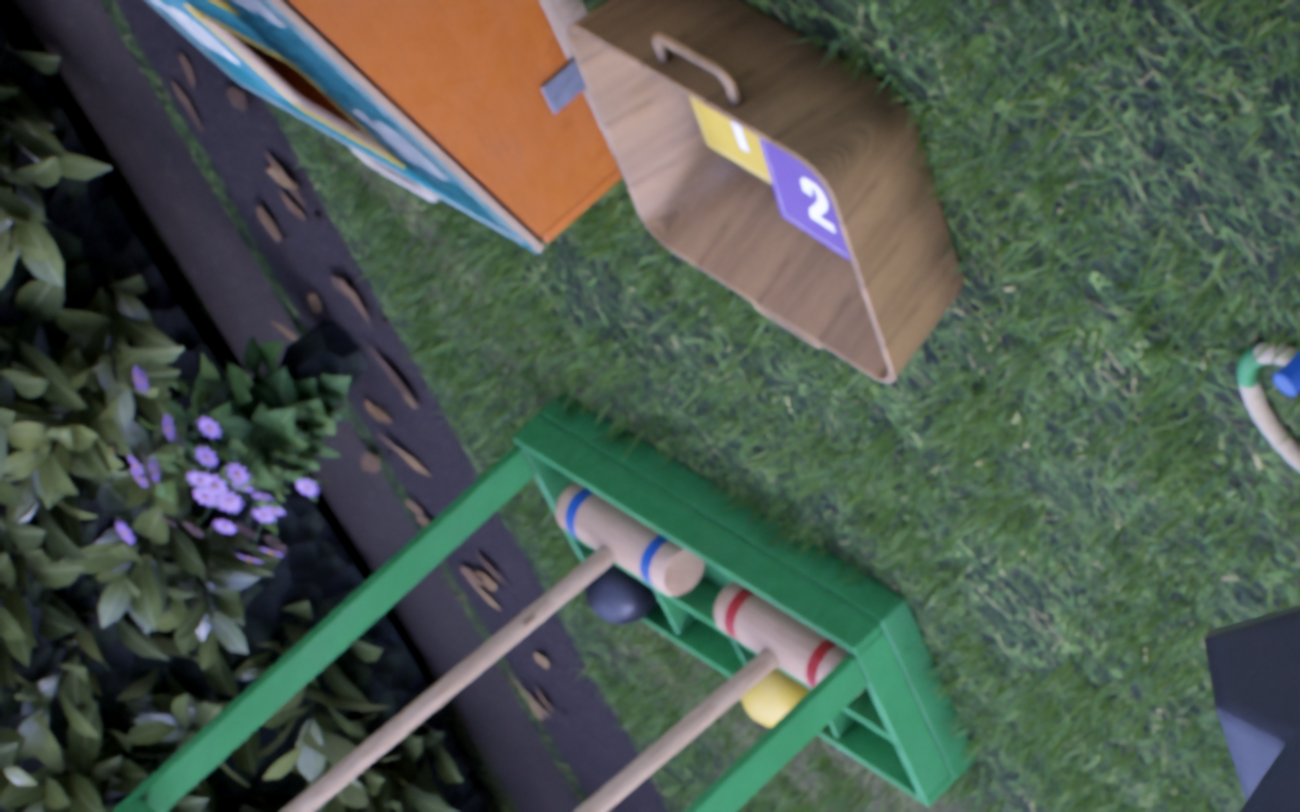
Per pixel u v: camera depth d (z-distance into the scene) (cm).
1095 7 239.8
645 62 278.4
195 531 435.0
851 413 329.3
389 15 293.0
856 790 411.7
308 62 300.4
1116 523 302.3
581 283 358.3
